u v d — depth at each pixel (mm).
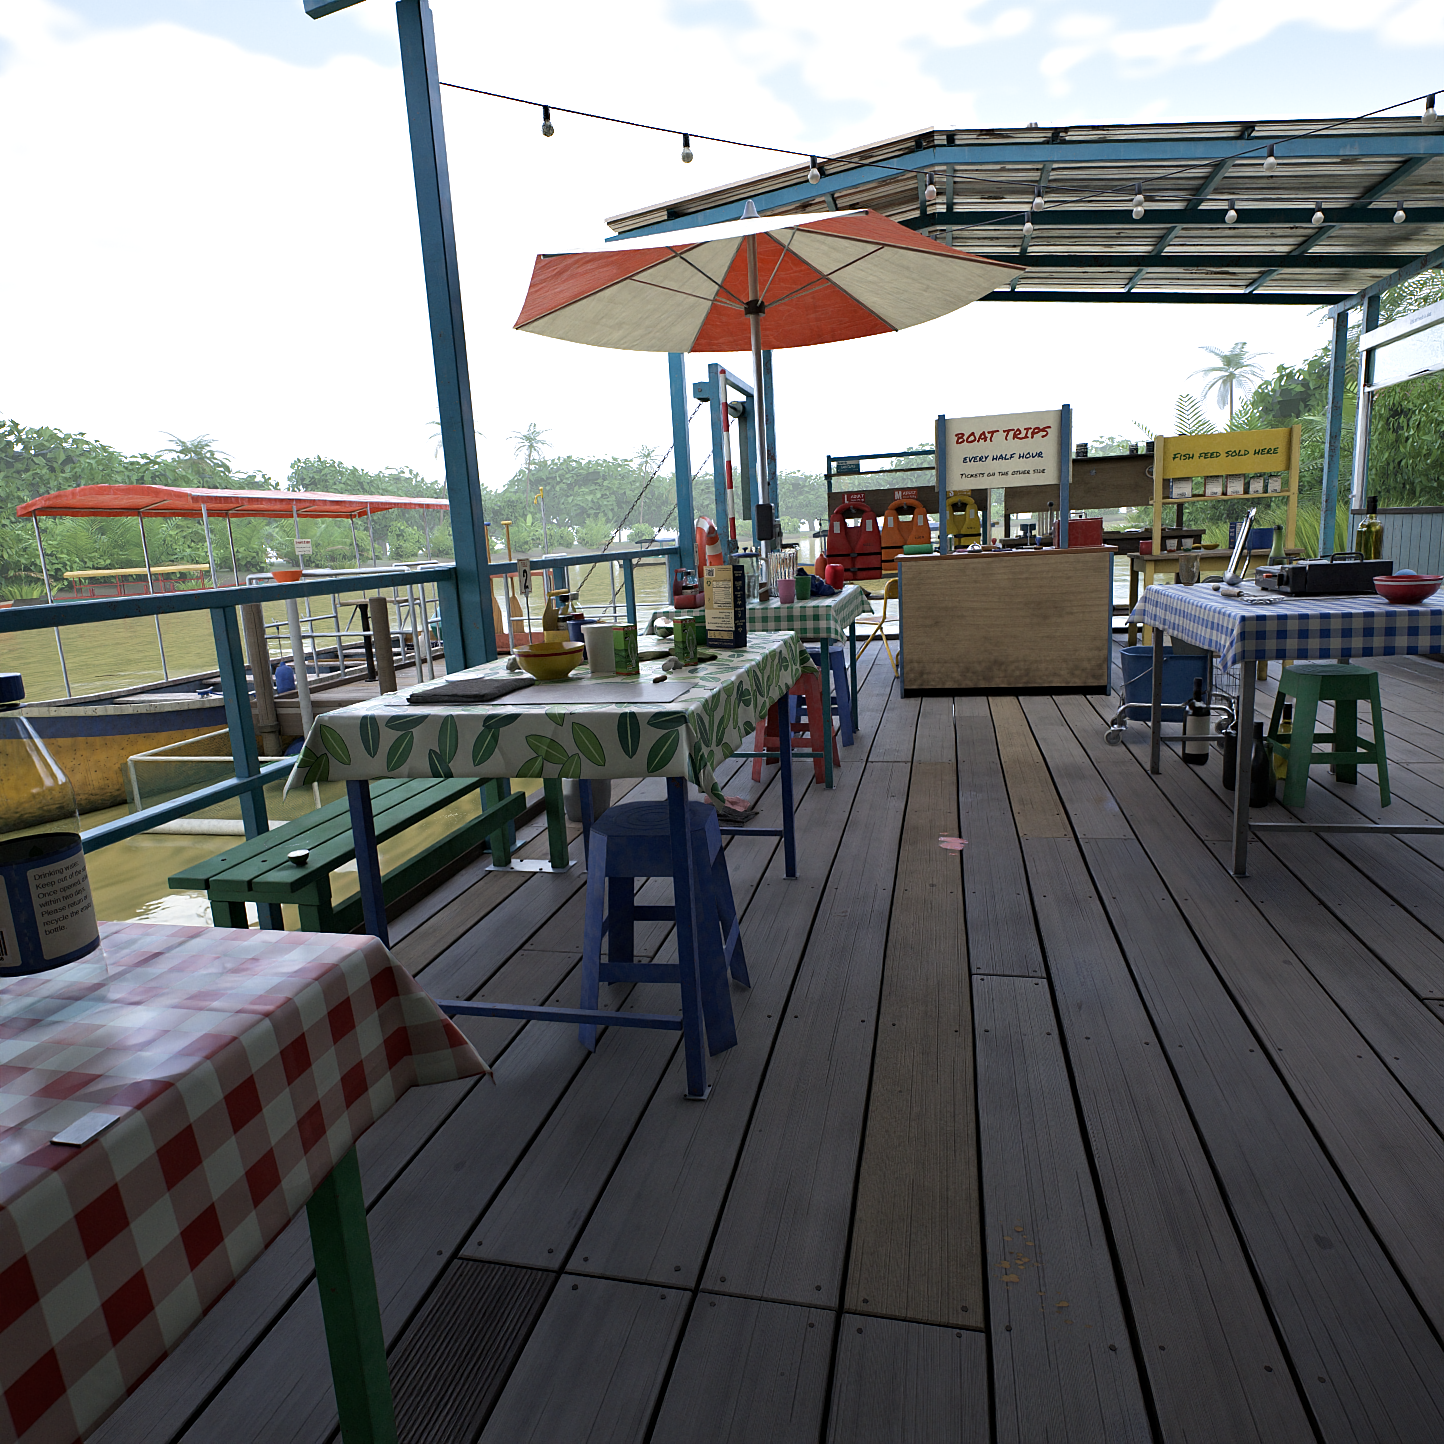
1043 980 2110
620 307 4333
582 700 1720
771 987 2150
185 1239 520
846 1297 1273
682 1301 1282
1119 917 2419
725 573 2357
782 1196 1474
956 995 2069
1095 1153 1530
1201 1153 1515
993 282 3922
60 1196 457
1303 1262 1287
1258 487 5024
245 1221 561
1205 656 3979
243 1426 1133
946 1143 1578
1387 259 6243
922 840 3088
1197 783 3544
